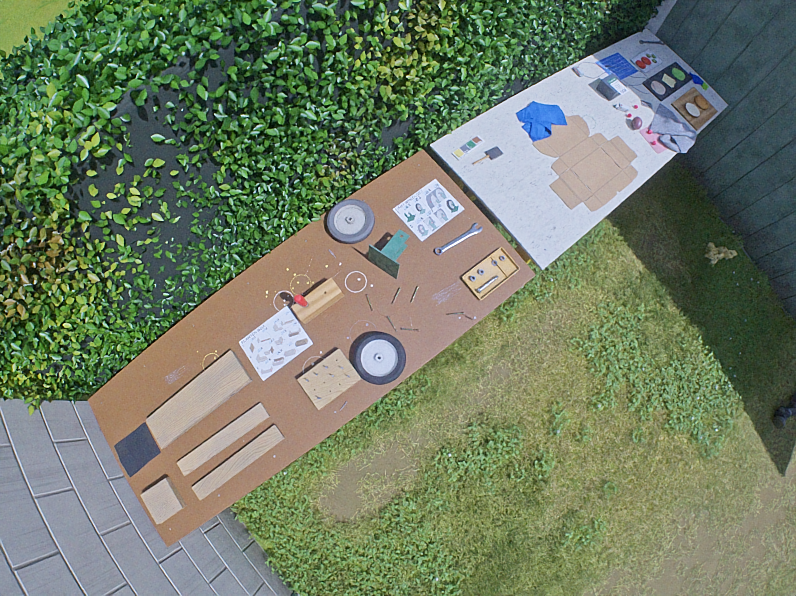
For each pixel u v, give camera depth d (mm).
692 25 1667
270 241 1532
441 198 1601
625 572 1852
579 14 1469
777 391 2080
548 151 1660
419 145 1710
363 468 2039
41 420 1094
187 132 856
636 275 2268
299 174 1381
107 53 614
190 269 1372
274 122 1055
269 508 1978
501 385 2136
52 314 991
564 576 1825
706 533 1880
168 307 1482
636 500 1955
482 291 1503
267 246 1558
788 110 1464
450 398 2129
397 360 1406
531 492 1996
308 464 2013
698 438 2000
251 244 1555
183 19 638
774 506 1881
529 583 1816
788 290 2110
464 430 2068
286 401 1410
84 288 1030
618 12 1706
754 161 1876
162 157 889
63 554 823
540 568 1863
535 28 1393
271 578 1765
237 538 1791
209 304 1499
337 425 1390
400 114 1451
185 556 1347
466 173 1631
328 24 846
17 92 701
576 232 1567
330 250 1549
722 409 2048
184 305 1525
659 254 2330
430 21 1056
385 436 2081
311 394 1379
